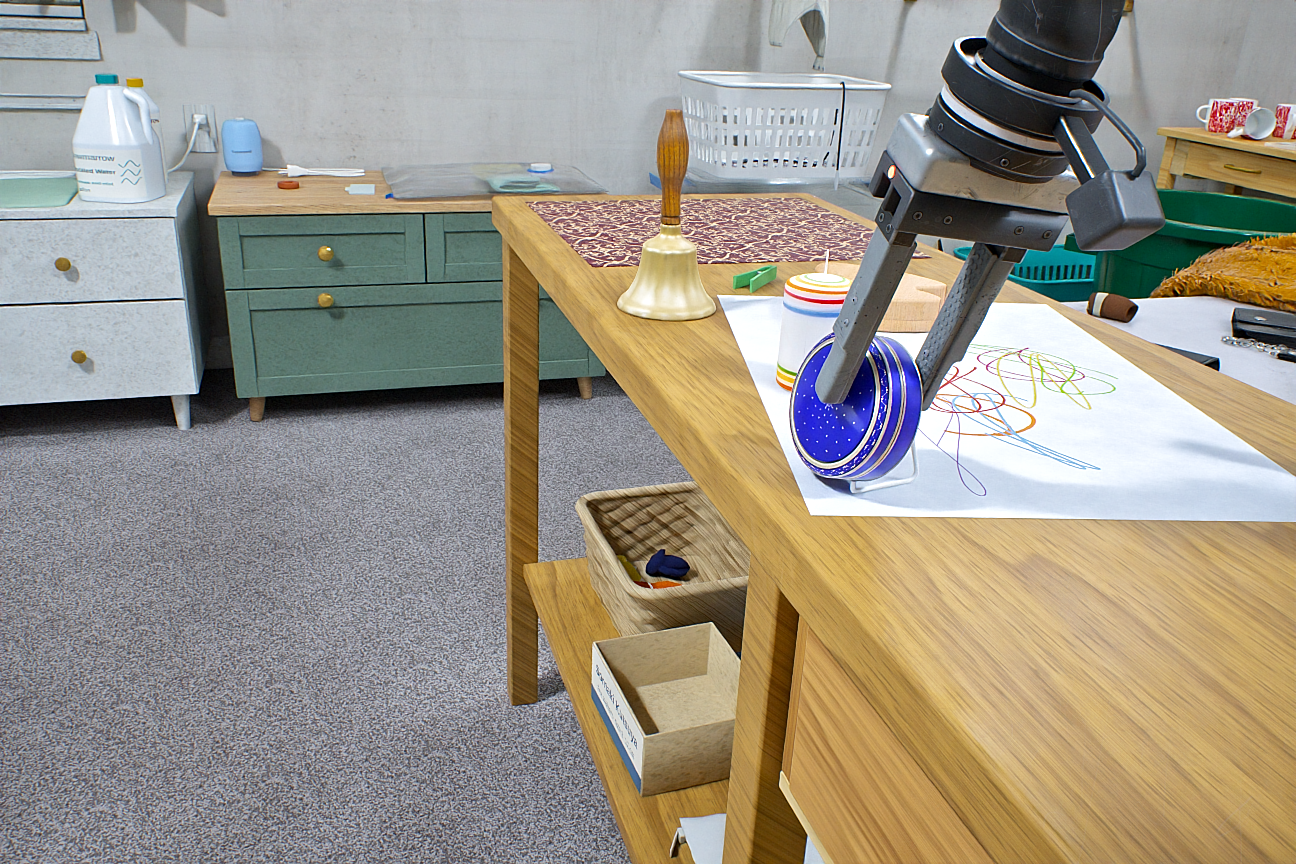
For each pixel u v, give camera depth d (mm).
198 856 1272
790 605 578
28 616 1720
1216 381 770
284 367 2432
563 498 2202
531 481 1427
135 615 1737
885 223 484
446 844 1307
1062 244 3467
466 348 2543
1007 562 506
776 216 1265
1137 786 363
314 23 2582
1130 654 438
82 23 2420
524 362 1358
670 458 2414
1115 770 371
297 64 2606
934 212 461
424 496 2182
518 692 1554
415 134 2751
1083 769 370
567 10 2744
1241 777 370
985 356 799
